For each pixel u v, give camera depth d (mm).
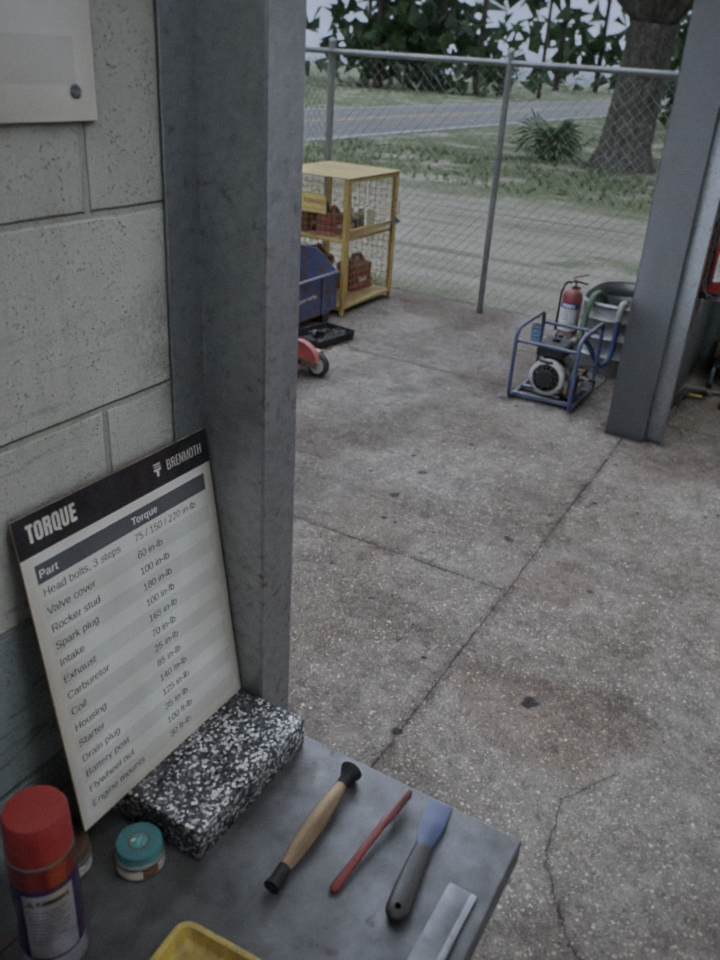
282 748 1132
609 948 1911
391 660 2778
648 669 2818
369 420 4601
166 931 931
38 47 717
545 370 4899
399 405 4828
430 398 4958
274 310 967
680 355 4352
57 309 818
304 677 2677
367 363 5454
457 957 924
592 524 3698
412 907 975
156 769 1073
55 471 872
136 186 864
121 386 924
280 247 944
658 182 4052
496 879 1016
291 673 2690
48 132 755
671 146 3968
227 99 879
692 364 5689
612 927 1958
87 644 942
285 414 1050
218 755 1100
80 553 914
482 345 5958
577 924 1960
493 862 1037
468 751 2432
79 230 815
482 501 3829
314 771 1151
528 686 2703
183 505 1051
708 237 4085
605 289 5953
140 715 1037
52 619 893
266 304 950
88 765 971
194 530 1076
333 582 3168
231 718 1162
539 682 2724
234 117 883
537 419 4766
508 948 1896
